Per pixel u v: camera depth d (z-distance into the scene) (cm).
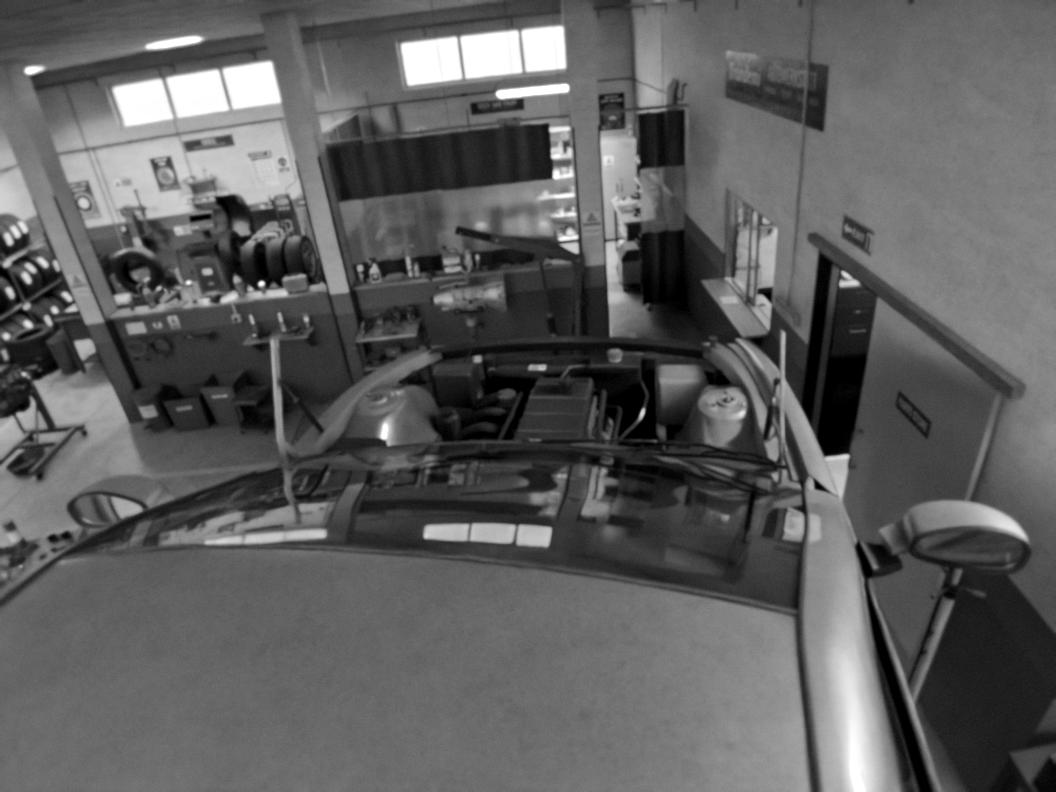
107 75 996.8
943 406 313.0
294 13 569.9
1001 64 248.5
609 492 158.6
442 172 765.6
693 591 80.3
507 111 1078.7
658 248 826.1
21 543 417.5
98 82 1017.1
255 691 66.2
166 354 711.5
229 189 1118.7
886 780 58.0
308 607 78.2
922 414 332.6
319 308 697.6
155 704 65.2
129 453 689.7
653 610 76.4
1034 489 259.0
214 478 634.4
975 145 272.8
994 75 253.7
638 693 64.8
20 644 76.4
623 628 73.4
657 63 872.5
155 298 861.1
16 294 958.4
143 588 84.7
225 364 725.4
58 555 98.7
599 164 628.1
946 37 280.5
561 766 57.4
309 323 699.8
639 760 57.9
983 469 292.7
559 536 141.0
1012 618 277.8
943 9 279.0
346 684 66.6
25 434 718.4
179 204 1126.3
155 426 717.6
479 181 770.0
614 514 148.2
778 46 470.7
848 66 373.8
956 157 287.3
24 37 365.3
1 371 648.8
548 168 766.8
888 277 361.3
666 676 66.9
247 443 685.6
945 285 308.6
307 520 144.1
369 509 151.4
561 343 277.9
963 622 316.3
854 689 66.8
